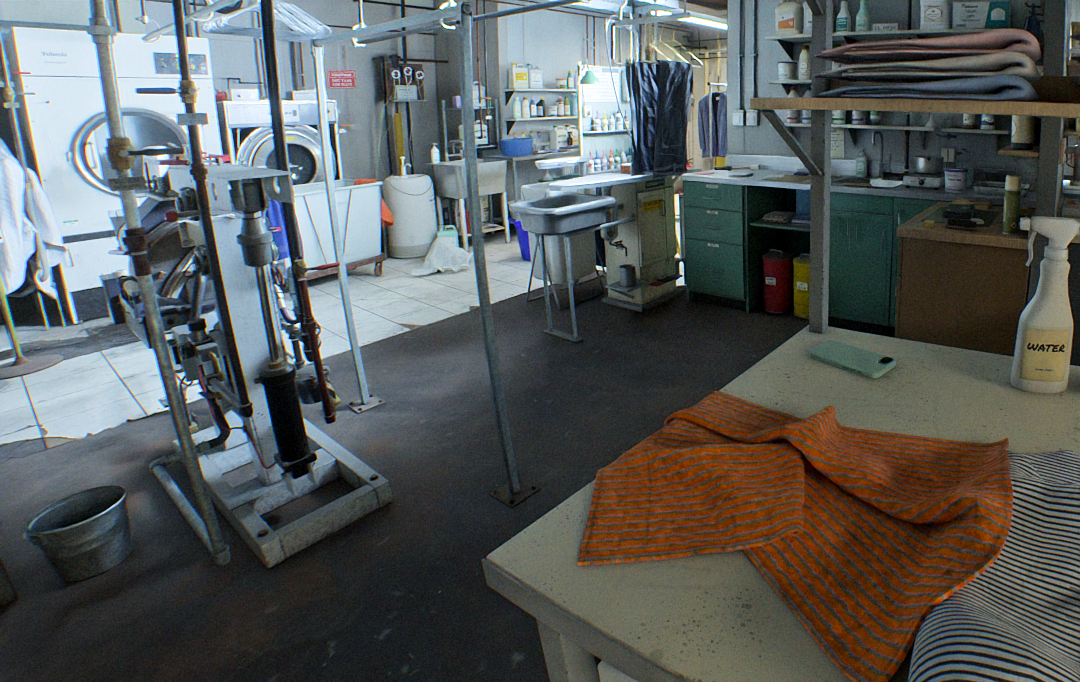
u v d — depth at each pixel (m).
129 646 1.095
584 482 1.946
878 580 0.503
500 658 1.215
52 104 2.756
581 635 0.451
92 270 2.977
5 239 2.521
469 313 3.586
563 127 6.789
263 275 1.477
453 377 2.675
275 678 1.082
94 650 1.071
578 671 0.555
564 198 3.438
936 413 0.828
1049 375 0.870
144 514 1.520
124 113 3.057
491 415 2.352
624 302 3.841
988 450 0.716
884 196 3.233
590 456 2.111
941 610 0.414
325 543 1.510
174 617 1.190
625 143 4.020
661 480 0.649
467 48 1.578
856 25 3.548
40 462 1.694
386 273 4.375
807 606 0.471
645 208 3.735
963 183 3.095
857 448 0.729
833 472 0.643
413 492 1.794
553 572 0.499
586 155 3.690
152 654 1.087
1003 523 0.508
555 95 6.620
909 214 3.165
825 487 0.649
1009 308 2.240
